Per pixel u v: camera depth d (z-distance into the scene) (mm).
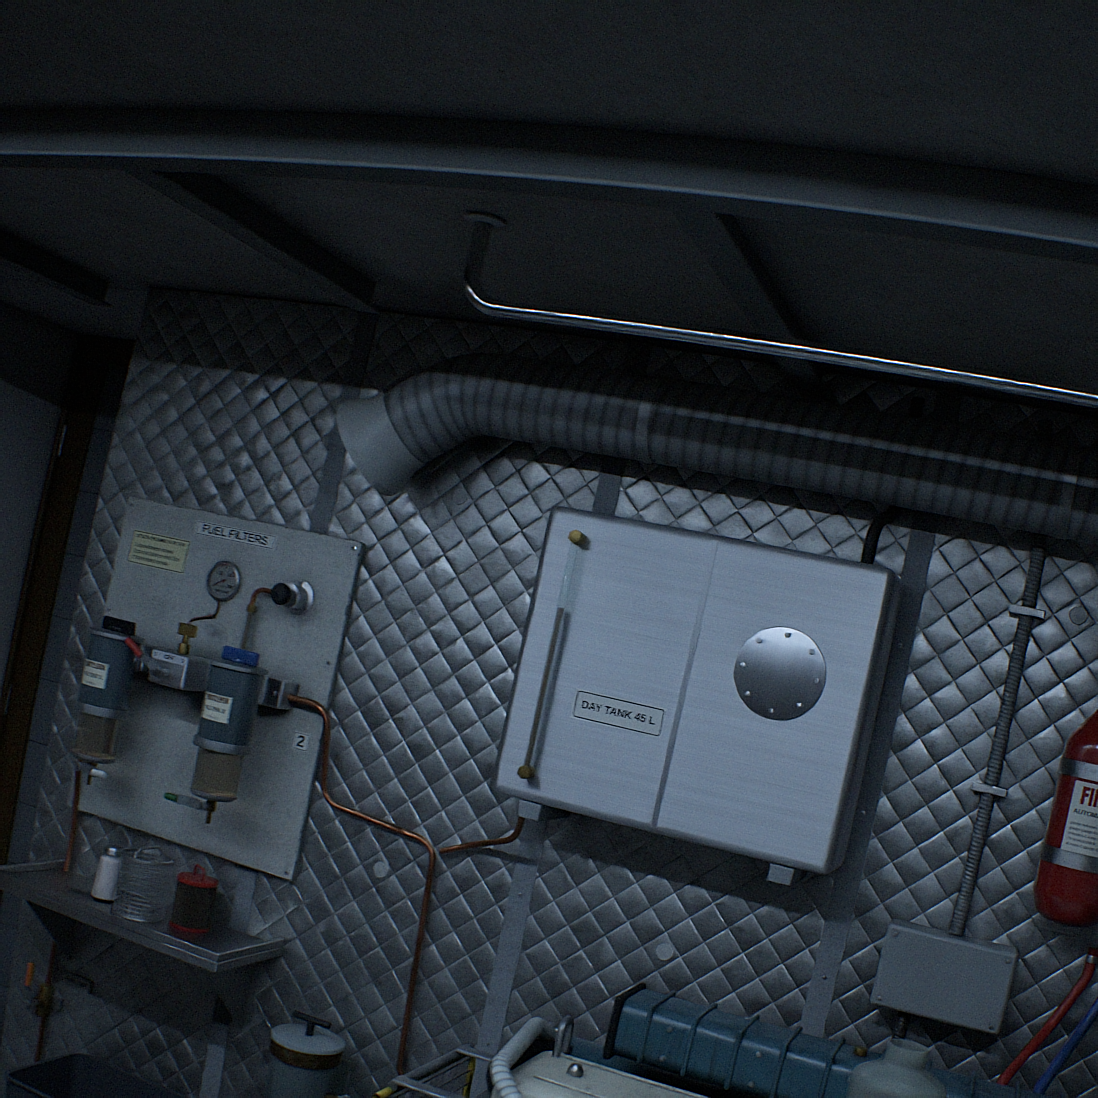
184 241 2352
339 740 2590
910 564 2278
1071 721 2181
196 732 2672
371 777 2564
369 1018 2537
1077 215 1283
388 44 1321
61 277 2704
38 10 1354
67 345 3634
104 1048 2725
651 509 2427
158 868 2617
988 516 2103
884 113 1244
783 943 2306
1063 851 2051
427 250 2118
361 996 2544
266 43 1368
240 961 2456
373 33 1298
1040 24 995
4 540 3568
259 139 1585
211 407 2732
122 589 2751
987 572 2239
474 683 2511
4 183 2135
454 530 2543
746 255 1736
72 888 2631
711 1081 1987
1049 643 2200
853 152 1358
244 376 2712
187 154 1589
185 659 2535
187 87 1544
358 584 2598
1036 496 2044
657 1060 2011
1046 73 1076
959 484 2084
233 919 2639
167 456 2759
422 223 1968
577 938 2420
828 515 2328
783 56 1172
